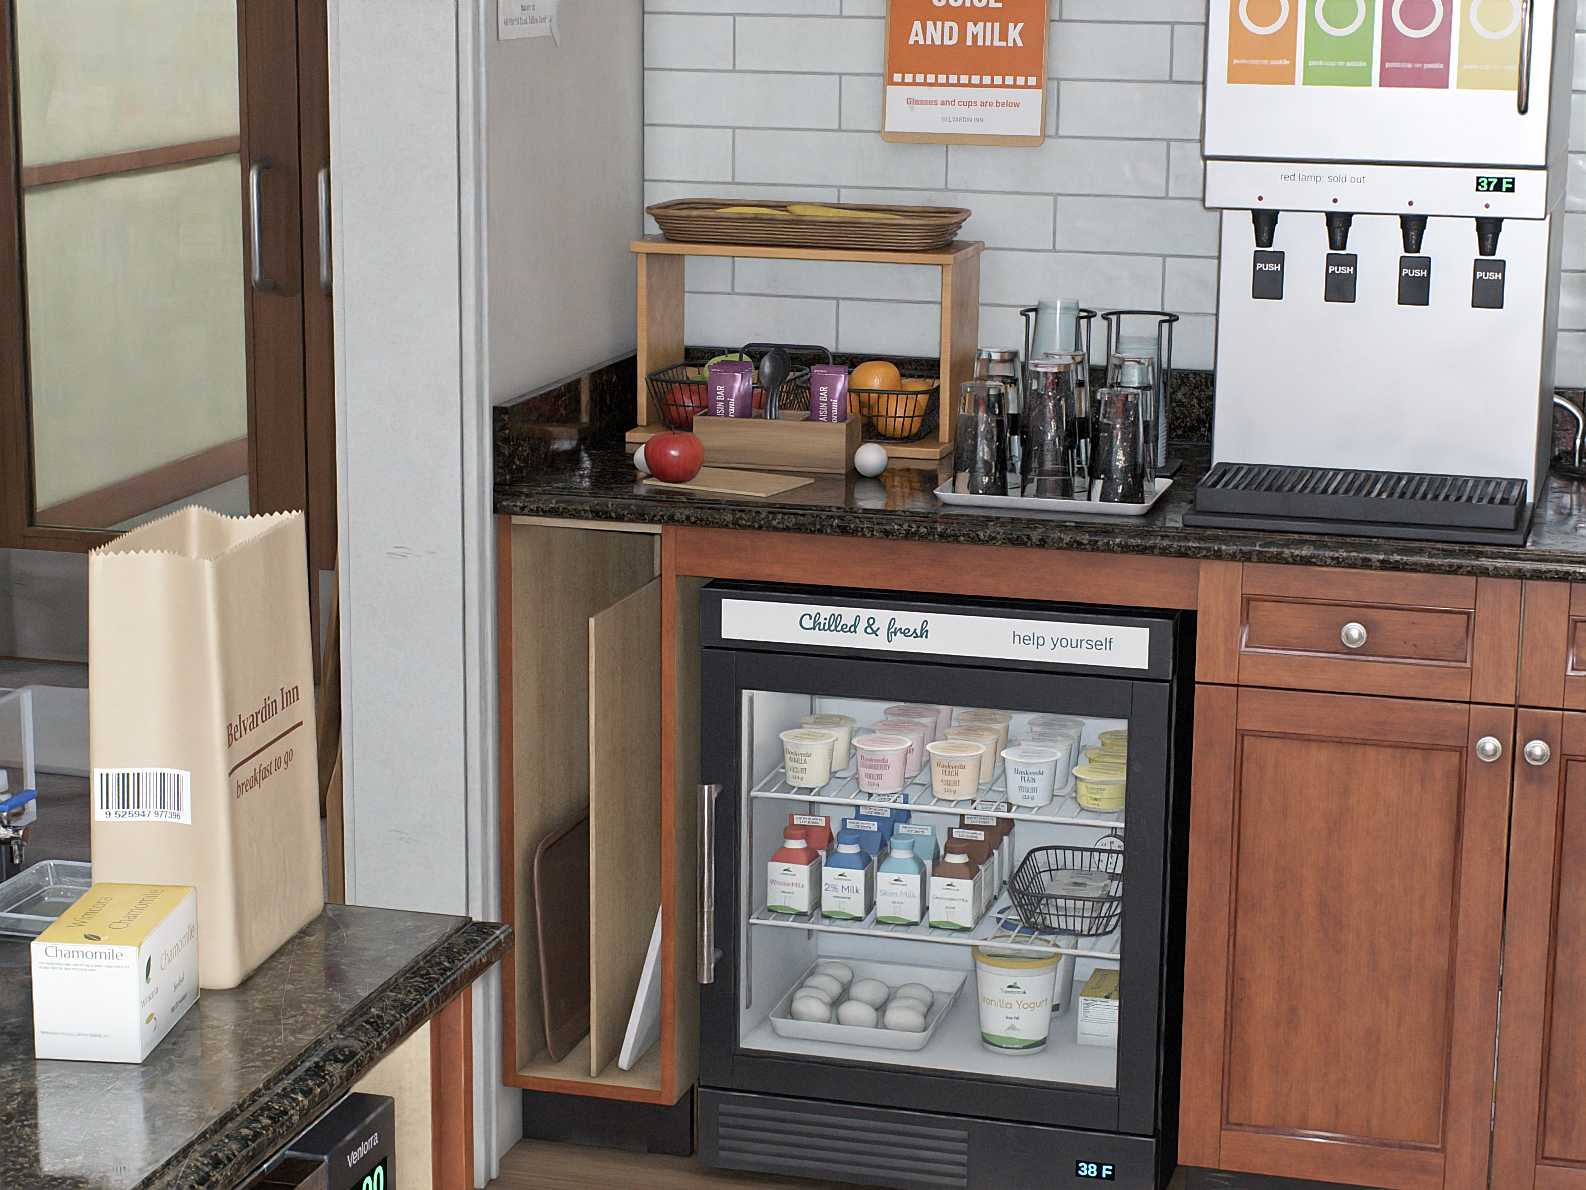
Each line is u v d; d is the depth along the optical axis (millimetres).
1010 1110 4118
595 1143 4361
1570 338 4312
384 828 4140
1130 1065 4061
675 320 4576
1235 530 3860
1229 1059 4003
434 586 4054
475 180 3947
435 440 4014
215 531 2325
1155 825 3990
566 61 4285
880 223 4316
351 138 3965
